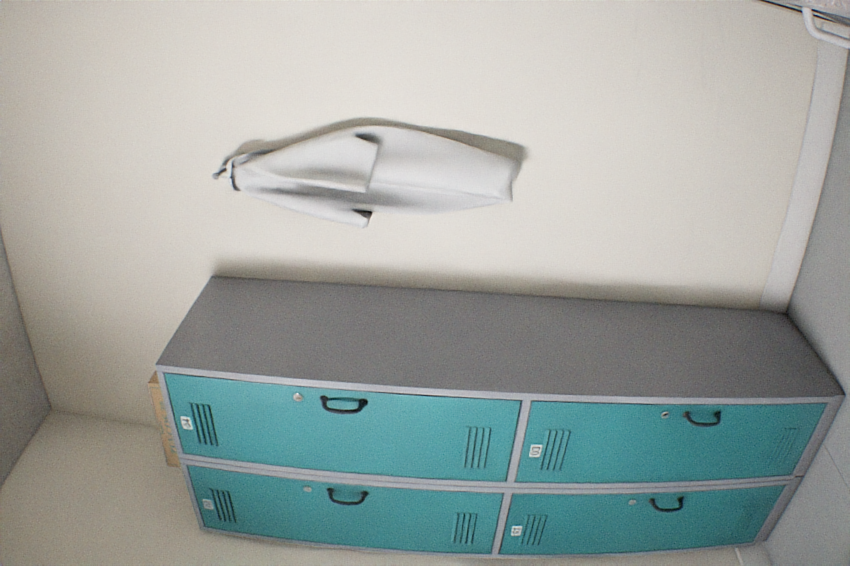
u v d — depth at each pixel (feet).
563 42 4.708
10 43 4.675
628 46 4.682
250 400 4.681
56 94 4.968
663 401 4.555
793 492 5.171
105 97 5.002
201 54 4.827
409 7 4.623
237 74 4.921
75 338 6.368
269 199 5.235
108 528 5.495
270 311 5.336
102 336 6.330
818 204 5.191
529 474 4.962
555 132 5.096
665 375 4.784
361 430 4.777
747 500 5.156
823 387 4.645
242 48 4.807
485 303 5.640
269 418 4.762
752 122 4.909
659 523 5.289
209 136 5.200
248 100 5.037
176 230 5.665
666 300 5.850
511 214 5.485
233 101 5.041
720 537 5.432
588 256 5.655
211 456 5.022
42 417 6.697
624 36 4.642
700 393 4.582
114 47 4.767
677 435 4.729
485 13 4.624
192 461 5.072
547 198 5.395
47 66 4.822
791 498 5.216
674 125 4.992
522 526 5.300
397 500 5.166
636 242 5.562
